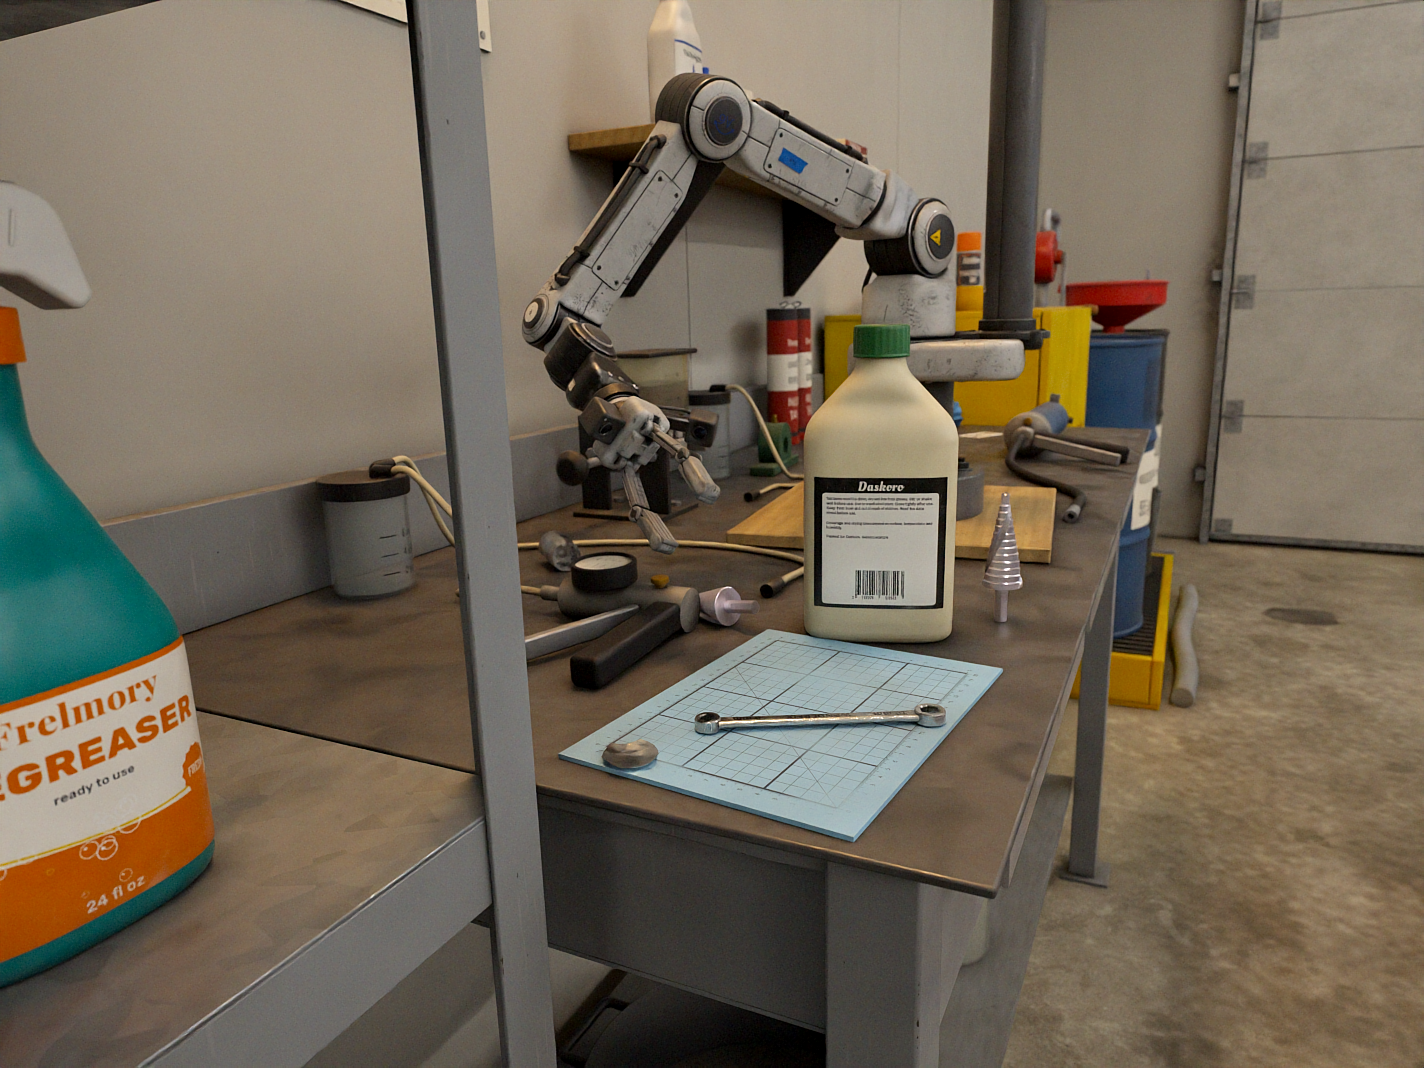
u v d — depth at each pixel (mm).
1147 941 1754
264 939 352
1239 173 4163
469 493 404
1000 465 1444
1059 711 720
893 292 1008
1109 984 1647
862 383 665
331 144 892
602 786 500
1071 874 1955
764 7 1719
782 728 556
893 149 2486
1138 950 1730
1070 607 768
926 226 977
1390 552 4255
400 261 980
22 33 499
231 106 799
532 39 1143
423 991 1094
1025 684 617
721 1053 1246
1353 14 3912
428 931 407
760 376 1824
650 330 1442
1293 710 2705
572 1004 1385
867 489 670
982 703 589
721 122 806
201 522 771
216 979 331
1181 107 4288
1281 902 1854
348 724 587
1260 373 4325
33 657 323
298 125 859
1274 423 4343
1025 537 935
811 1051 1242
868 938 482
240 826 432
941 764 513
